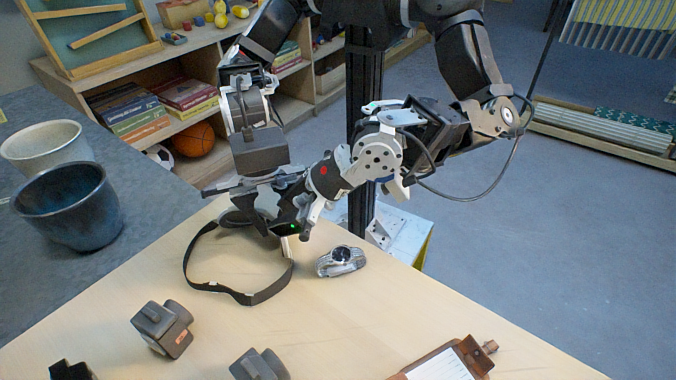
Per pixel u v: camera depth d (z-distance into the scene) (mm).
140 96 1587
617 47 2019
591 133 2116
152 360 426
